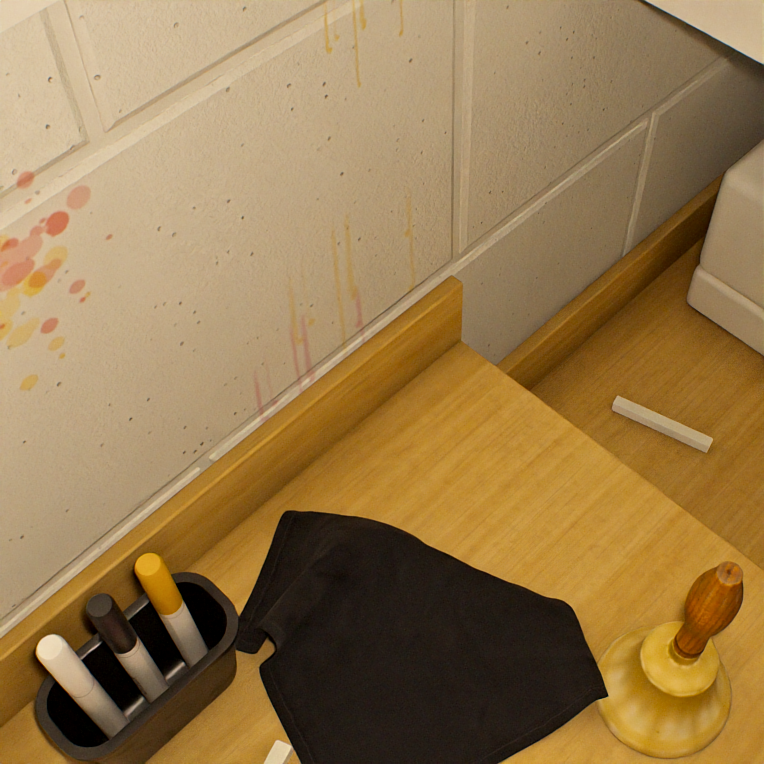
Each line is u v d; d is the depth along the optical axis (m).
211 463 0.629
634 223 0.893
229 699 0.608
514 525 0.669
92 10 0.367
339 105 0.509
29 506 0.519
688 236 0.971
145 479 0.583
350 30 0.480
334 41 0.477
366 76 0.511
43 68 0.367
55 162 0.401
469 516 0.672
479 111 0.606
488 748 0.593
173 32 0.402
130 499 0.583
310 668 0.615
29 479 0.506
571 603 0.642
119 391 0.519
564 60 0.640
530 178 0.704
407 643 0.622
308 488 0.681
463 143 0.618
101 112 0.403
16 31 0.349
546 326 0.868
